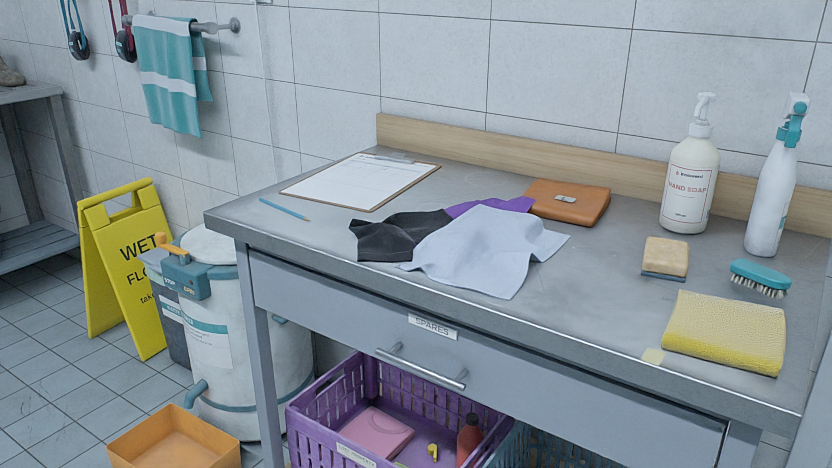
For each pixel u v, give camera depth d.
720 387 0.698
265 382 1.343
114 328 2.383
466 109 1.415
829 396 1.158
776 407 0.668
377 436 1.563
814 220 1.065
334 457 1.365
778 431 0.675
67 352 2.239
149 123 2.177
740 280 0.914
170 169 2.200
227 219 1.138
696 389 0.714
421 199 1.229
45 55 2.436
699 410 0.773
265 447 1.427
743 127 1.099
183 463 1.749
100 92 2.294
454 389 1.005
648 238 0.994
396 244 1.010
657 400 0.797
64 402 1.990
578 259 0.990
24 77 2.390
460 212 1.130
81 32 2.145
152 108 1.949
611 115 1.228
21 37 2.499
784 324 0.773
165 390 2.046
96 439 1.839
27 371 2.137
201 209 2.173
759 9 1.024
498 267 0.954
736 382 0.706
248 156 1.924
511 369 0.920
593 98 1.238
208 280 1.555
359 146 1.643
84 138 2.482
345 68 1.579
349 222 1.125
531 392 0.913
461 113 1.427
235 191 2.024
